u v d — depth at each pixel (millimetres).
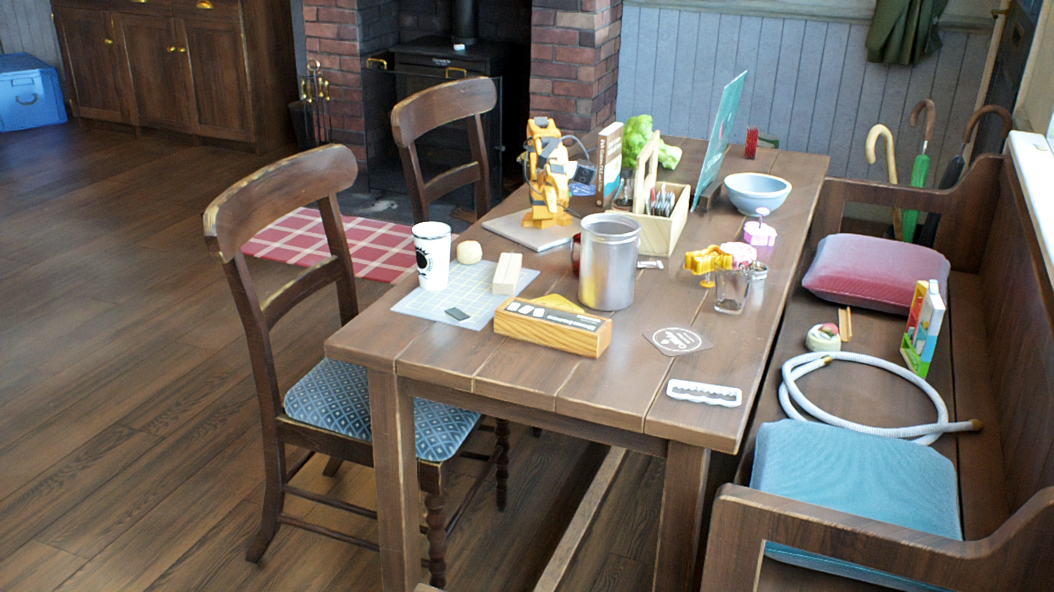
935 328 1920
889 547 1194
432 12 4520
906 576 1202
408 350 1472
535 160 1885
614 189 2147
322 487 2321
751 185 2138
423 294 1656
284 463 1920
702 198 2073
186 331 3060
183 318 3145
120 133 5181
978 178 2411
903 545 1185
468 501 1968
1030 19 2838
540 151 1755
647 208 1915
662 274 1767
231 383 2766
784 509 1237
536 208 1899
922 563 1185
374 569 2059
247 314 1746
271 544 2125
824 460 1527
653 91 4317
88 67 5010
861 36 3872
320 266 2002
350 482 2342
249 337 1772
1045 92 2317
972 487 1643
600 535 2179
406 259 3635
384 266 3568
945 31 3745
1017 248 1919
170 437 2504
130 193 4279
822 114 4065
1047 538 1105
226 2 4482
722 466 2440
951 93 3832
